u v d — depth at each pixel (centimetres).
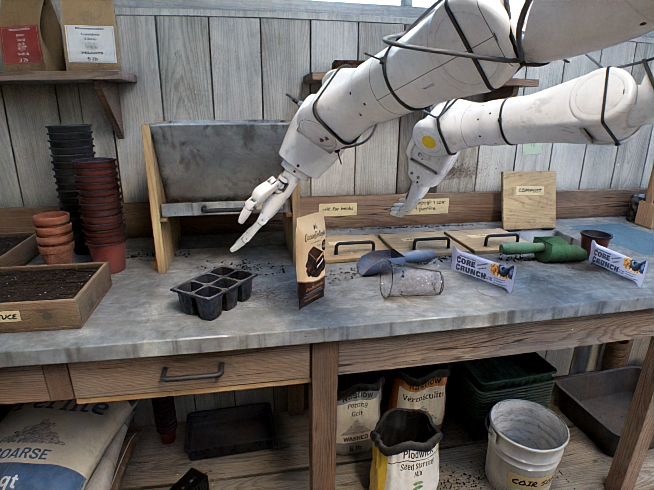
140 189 121.7
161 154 90.1
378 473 104.1
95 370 71.7
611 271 97.9
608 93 56.6
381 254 99.1
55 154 97.8
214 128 87.6
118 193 91.7
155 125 85.0
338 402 122.1
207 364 75.2
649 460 123.7
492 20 31.9
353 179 132.3
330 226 131.5
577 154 143.9
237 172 96.8
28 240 101.2
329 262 101.9
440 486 117.2
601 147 144.8
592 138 64.2
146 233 122.0
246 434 135.9
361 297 84.1
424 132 80.5
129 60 110.8
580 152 143.9
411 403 129.6
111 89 105.9
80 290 72.9
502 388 128.8
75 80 98.2
